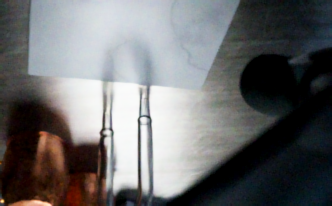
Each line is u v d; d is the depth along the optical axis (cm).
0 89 65.9
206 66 58.8
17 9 54.1
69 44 55.9
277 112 11.2
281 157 5.6
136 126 73.0
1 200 74.6
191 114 70.5
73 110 69.9
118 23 53.2
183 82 61.4
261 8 53.6
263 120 71.4
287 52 59.4
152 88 65.8
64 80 64.5
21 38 58.0
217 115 70.6
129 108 69.5
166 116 70.9
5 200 71.8
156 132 74.3
